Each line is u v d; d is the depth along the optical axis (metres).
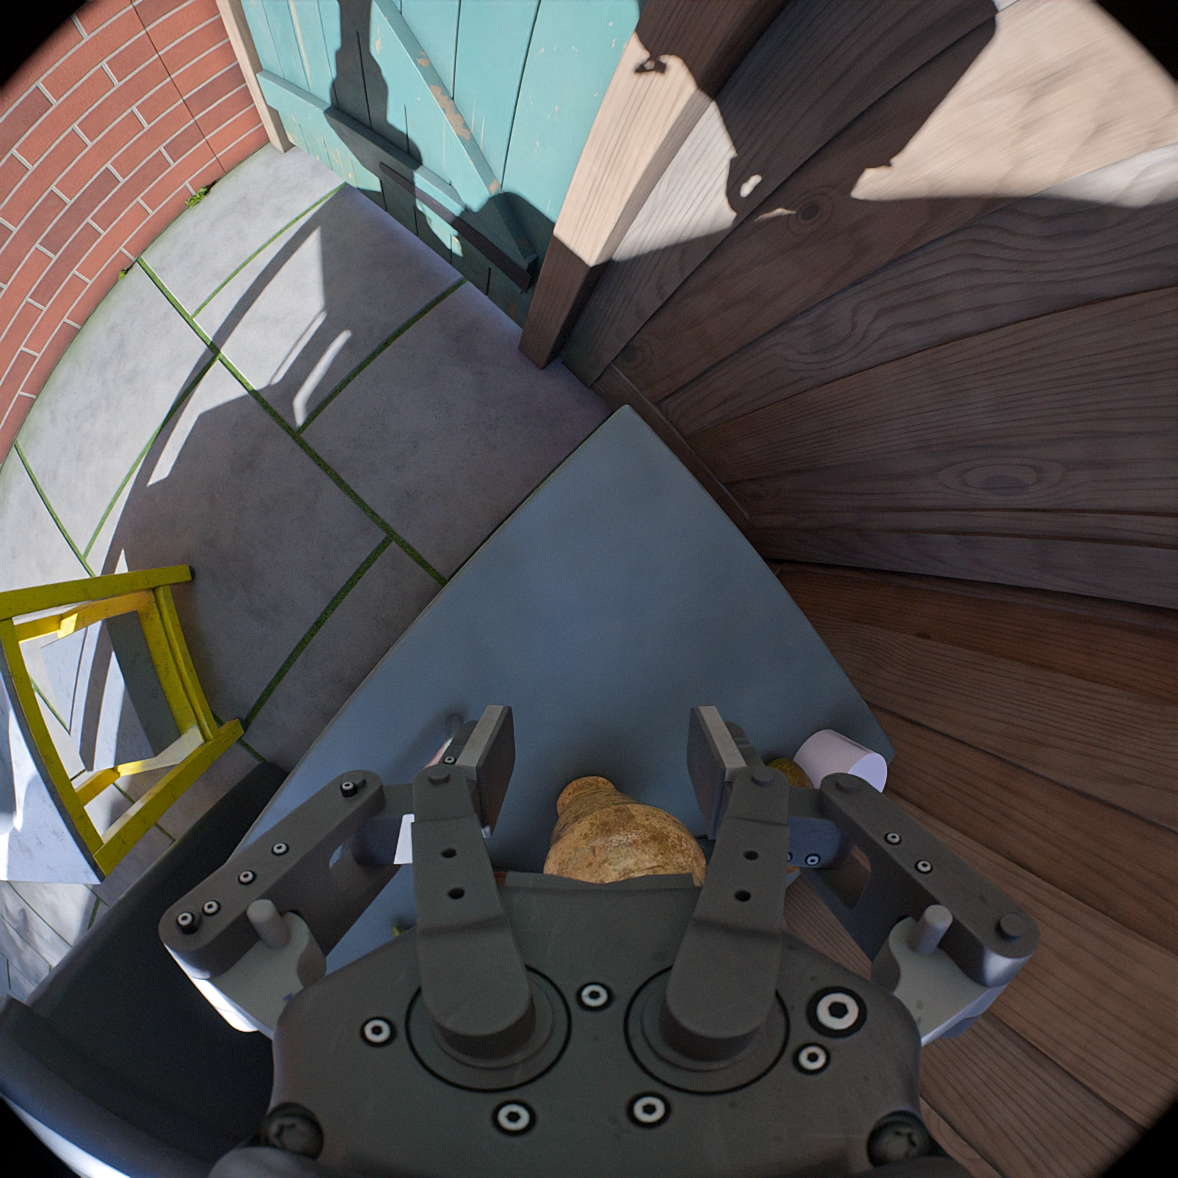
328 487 0.784
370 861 0.082
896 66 0.108
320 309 0.721
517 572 0.270
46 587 0.307
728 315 0.463
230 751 0.772
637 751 0.305
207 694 0.748
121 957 0.203
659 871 0.183
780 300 0.389
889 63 0.109
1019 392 0.249
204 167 0.494
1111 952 0.105
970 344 0.259
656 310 0.542
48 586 0.311
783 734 0.340
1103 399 0.178
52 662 0.431
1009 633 0.389
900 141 0.162
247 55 0.271
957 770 0.349
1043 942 0.162
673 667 0.304
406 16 0.200
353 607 0.825
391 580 0.840
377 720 0.257
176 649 0.610
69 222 0.283
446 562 0.864
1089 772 0.218
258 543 0.755
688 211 0.355
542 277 0.564
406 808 0.085
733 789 0.085
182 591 0.712
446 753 0.109
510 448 0.869
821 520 0.668
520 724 0.281
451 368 0.817
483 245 0.572
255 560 0.757
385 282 0.750
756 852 0.060
